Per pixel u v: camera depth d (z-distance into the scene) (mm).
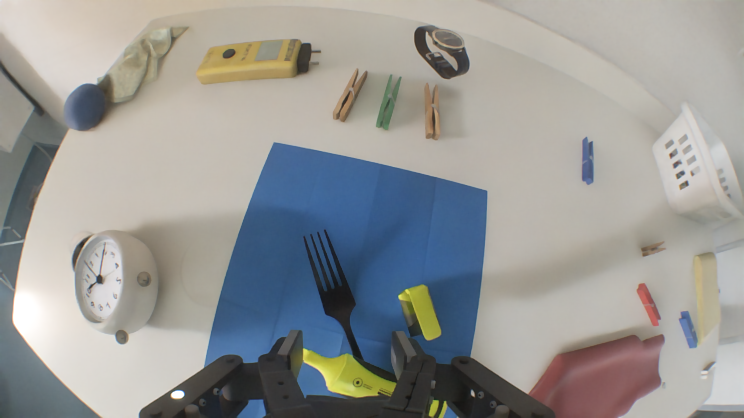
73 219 190
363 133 248
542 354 189
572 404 165
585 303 207
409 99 268
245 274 195
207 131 238
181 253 196
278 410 61
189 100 251
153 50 262
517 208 235
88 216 194
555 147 268
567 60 306
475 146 254
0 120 343
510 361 186
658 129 329
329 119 251
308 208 218
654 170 289
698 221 261
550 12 269
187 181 218
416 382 83
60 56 367
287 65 247
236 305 186
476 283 207
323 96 261
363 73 263
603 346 180
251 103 252
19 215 892
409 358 117
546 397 160
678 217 264
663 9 153
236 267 196
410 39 308
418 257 211
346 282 197
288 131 243
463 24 313
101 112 224
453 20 311
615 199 254
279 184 223
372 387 150
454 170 242
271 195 219
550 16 275
